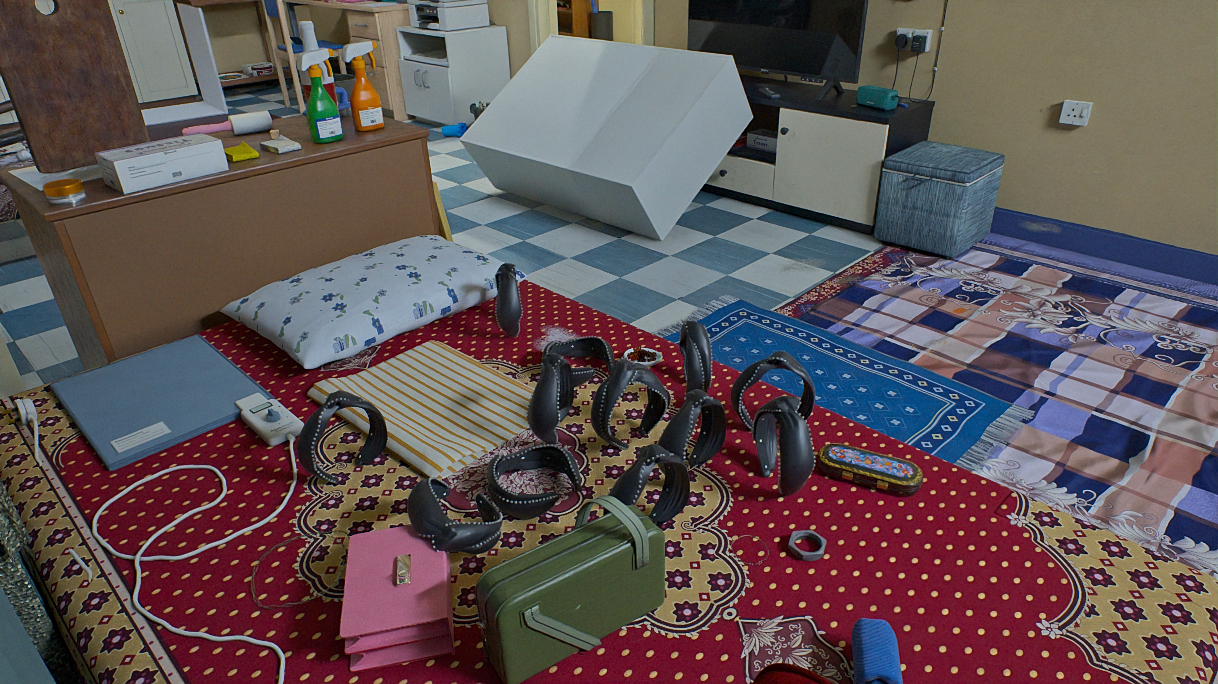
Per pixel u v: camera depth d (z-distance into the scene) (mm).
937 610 1057
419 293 1750
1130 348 2488
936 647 1004
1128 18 2792
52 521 1249
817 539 1164
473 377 1605
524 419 1468
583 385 1576
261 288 1807
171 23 5854
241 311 1742
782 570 1124
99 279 1682
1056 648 998
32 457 1402
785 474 1200
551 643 962
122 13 5590
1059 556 1137
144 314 1771
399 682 974
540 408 1326
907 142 3308
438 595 1005
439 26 5001
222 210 1818
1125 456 2003
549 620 937
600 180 3213
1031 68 3070
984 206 3147
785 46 3561
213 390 1566
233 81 6268
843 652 1000
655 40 4337
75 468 1371
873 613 1054
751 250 3283
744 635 1025
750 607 1066
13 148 3472
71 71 1780
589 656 1002
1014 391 2282
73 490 1317
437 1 4886
